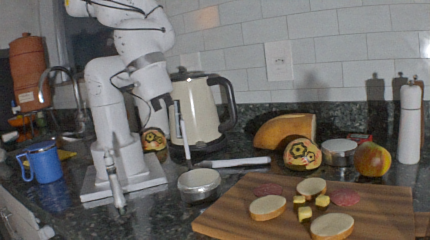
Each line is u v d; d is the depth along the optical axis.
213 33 0.883
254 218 0.375
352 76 0.694
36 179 0.659
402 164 0.490
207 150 0.728
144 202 0.501
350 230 0.301
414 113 0.462
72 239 0.430
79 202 0.516
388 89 0.650
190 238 0.377
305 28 0.729
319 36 0.715
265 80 0.830
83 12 0.570
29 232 0.762
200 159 0.702
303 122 0.637
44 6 1.509
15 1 1.324
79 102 1.274
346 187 0.422
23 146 1.181
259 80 0.840
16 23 1.355
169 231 0.399
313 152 0.542
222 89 0.916
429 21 0.546
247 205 0.420
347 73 0.699
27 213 0.687
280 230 0.343
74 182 0.625
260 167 0.603
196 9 0.893
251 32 0.815
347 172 0.510
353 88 0.700
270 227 0.353
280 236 0.330
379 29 0.626
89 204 0.505
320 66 0.734
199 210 0.454
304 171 0.549
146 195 0.530
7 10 1.283
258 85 0.846
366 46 0.655
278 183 0.479
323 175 0.516
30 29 1.450
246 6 0.802
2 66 1.628
